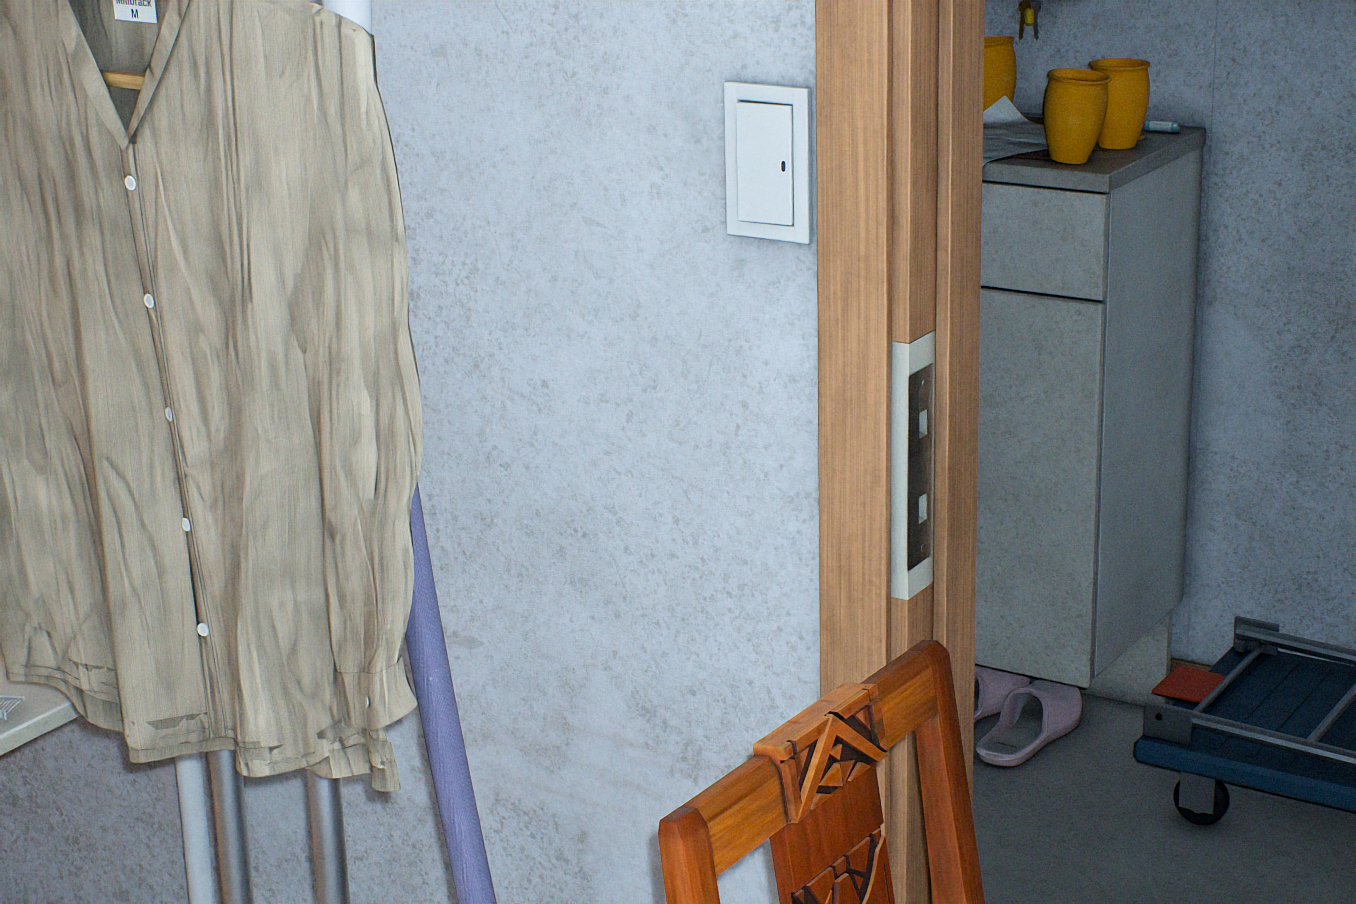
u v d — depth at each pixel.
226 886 1.908
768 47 1.806
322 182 1.523
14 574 1.839
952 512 1.897
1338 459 3.476
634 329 1.950
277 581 1.666
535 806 2.163
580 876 2.158
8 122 1.698
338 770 1.693
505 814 2.187
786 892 1.524
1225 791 3.301
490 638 2.135
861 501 1.863
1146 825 3.331
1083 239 3.204
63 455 1.783
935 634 1.927
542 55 1.922
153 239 1.640
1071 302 3.241
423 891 2.276
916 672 1.633
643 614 2.030
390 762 1.623
